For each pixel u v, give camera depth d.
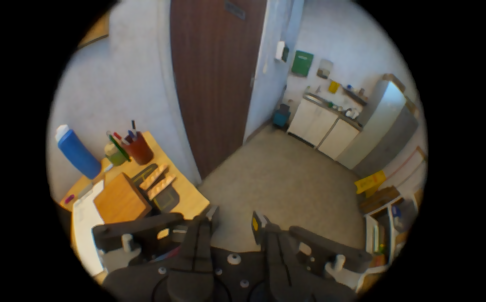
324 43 0.938
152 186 0.219
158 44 0.225
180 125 0.552
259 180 1.235
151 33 0.172
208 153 0.985
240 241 0.740
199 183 1.089
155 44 0.216
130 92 0.254
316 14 0.602
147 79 0.284
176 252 0.458
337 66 1.057
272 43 0.783
